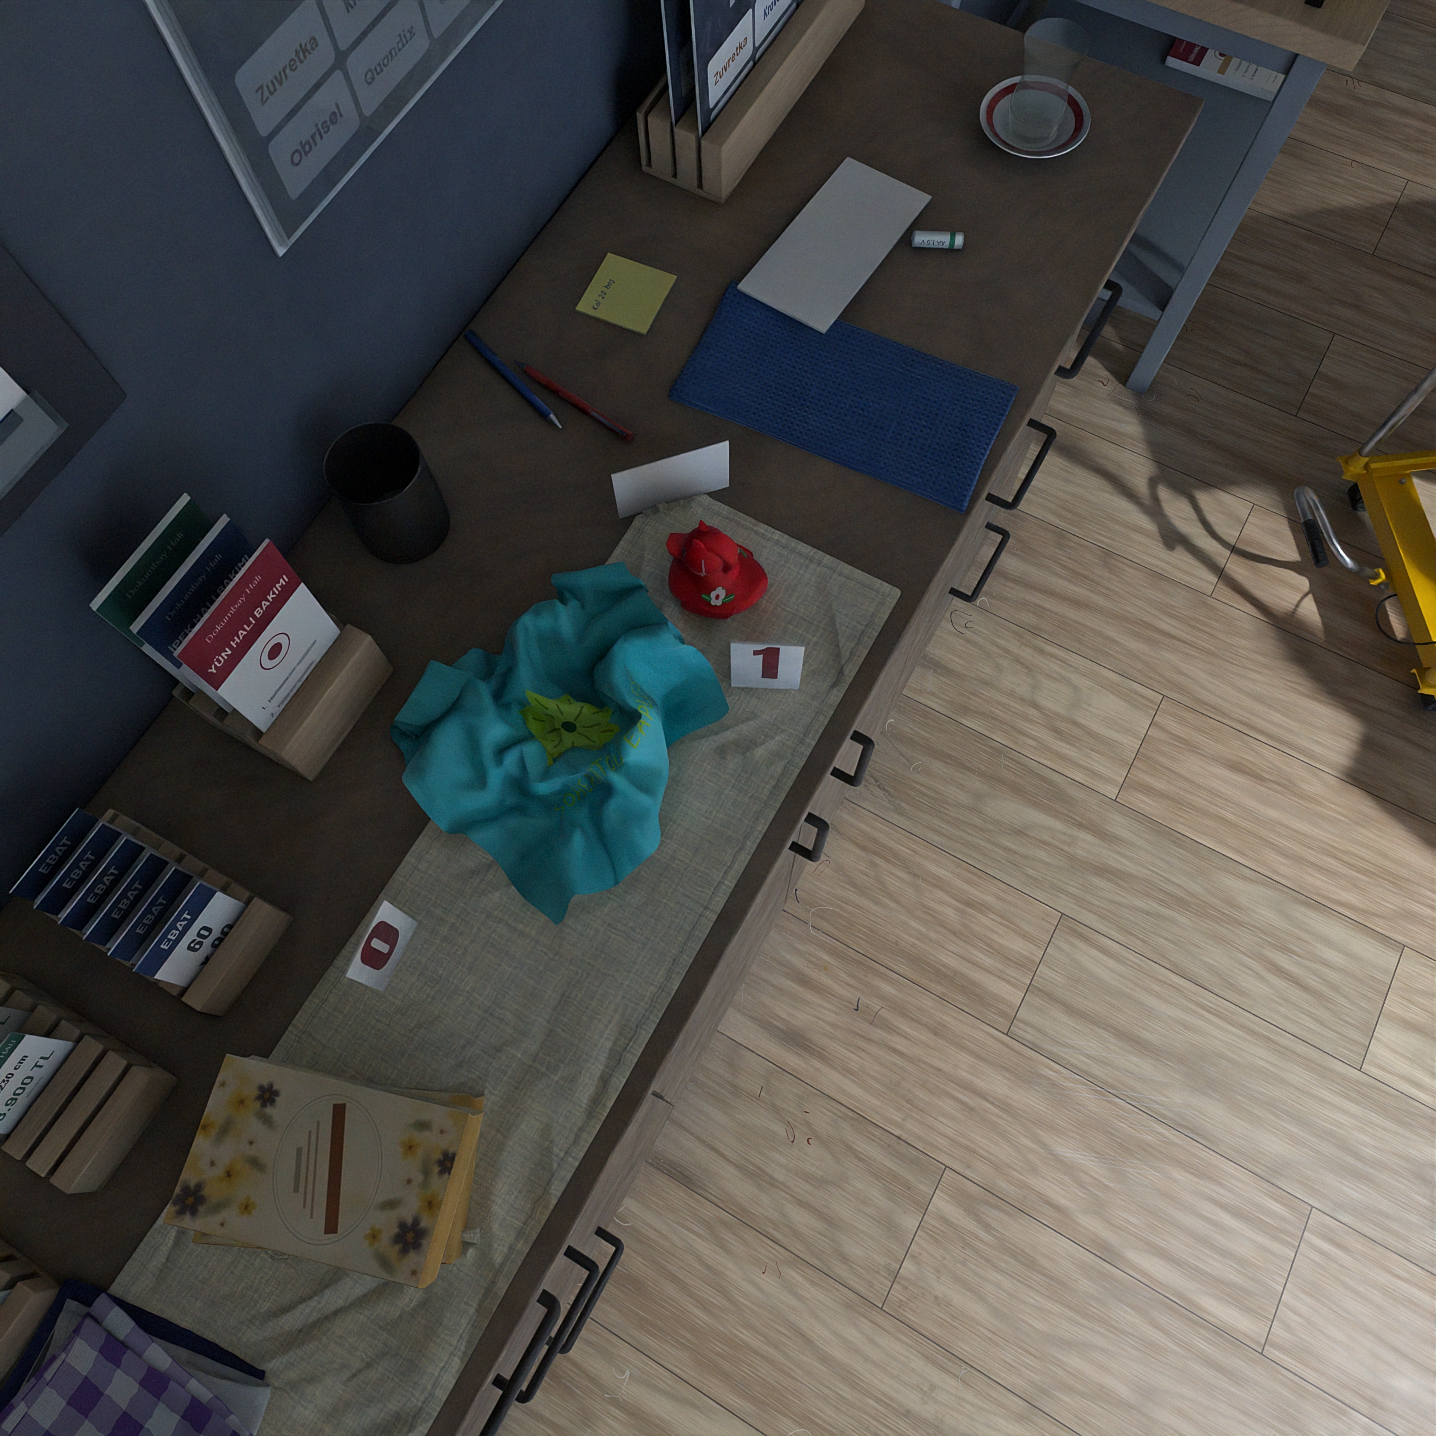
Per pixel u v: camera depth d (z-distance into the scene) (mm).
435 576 988
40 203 645
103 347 728
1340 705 1887
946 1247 1607
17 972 872
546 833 893
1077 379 2128
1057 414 2102
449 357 1071
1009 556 1998
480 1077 837
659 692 915
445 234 992
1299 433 2076
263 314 840
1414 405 1724
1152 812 1827
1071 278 1091
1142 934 1758
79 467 756
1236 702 1892
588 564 990
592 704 910
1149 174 1134
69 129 641
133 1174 819
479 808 887
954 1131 1661
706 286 1096
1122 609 1957
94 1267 798
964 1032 1710
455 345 1076
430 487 942
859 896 1787
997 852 1808
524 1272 791
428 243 977
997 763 1861
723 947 869
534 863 873
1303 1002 1718
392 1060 843
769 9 1084
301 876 895
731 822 903
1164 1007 1718
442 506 980
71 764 885
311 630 854
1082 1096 1675
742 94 1089
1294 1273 1589
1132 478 2050
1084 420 2096
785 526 1000
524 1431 1537
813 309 1065
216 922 821
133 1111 800
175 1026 856
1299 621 1942
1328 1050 1693
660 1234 1619
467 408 1050
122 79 655
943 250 1106
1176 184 2032
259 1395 755
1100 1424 1528
